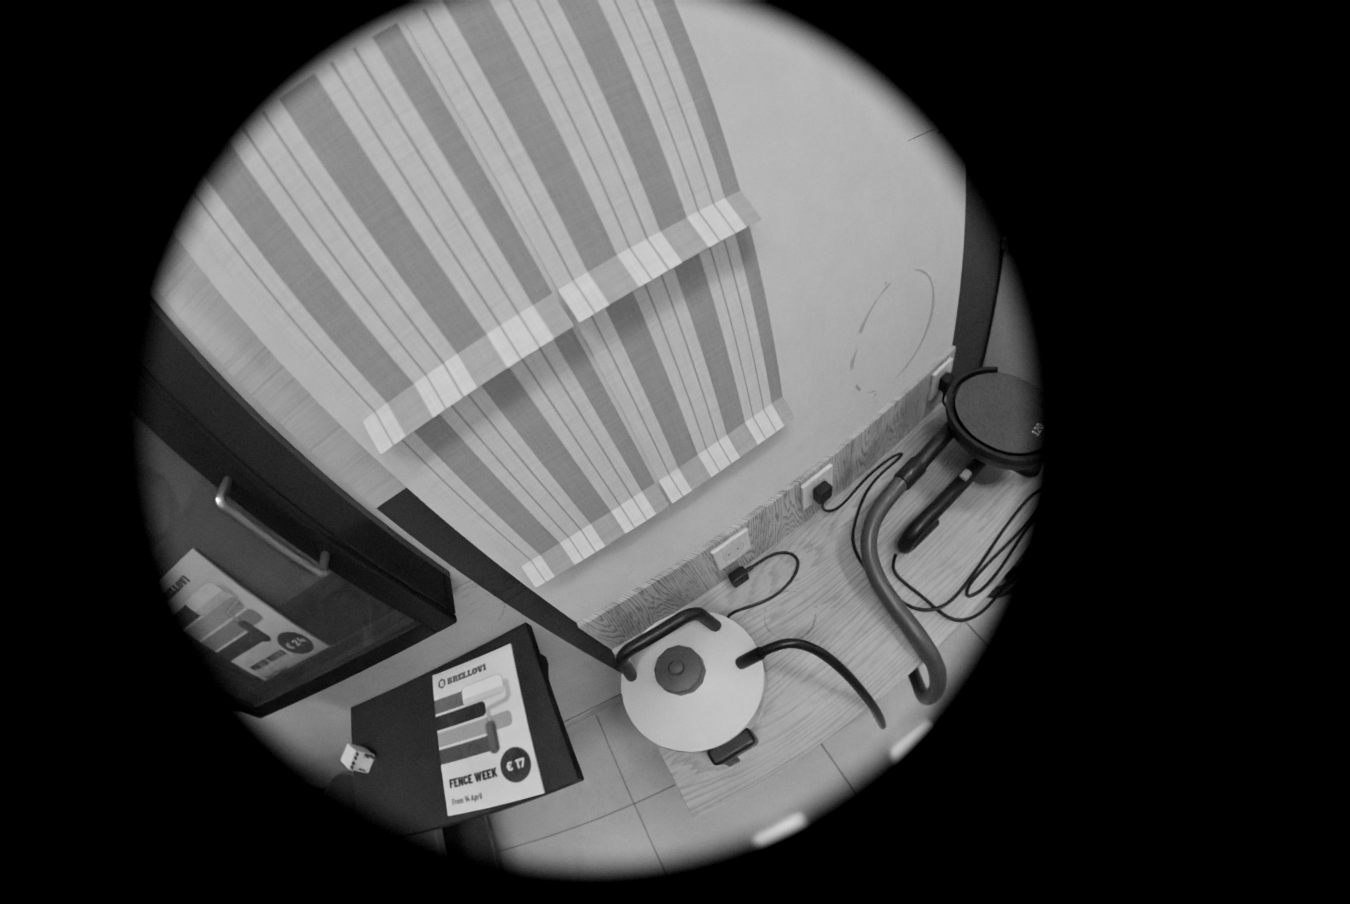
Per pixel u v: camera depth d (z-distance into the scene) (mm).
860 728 863
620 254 388
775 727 576
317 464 450
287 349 321
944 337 712
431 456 433
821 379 608
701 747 512
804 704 582
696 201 383
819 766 844
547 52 264
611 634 779
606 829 937
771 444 645
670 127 332
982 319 874
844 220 459
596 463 523
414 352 368
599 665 1014
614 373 461
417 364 375
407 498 524
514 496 505
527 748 575
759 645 697
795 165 395
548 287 382
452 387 384
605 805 998
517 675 689
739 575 785
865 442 757
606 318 421
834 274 502
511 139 298
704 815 875
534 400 443
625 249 387
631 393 484
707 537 723
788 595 739
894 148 421
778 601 740
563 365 433
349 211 282
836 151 400
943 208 513
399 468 430
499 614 731
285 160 239
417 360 373
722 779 548
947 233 548
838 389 641
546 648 863
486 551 544
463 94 264
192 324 312
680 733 530
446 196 306
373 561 454
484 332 383
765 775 523
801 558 779
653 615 795
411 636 529
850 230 471
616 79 293
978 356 975
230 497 326
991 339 924
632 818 940
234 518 302
